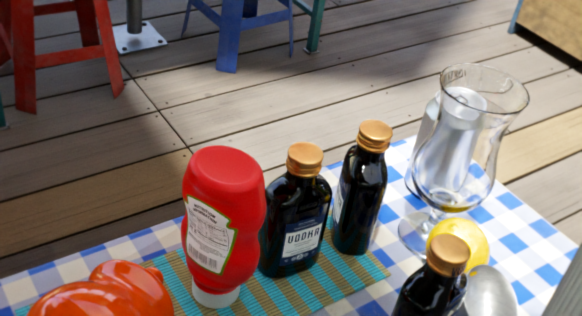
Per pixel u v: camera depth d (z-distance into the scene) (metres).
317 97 2.245
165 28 2.493
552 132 2.240
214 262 0.561
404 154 0.827
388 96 2.300
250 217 0.526
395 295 0.651
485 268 0.632
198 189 0.521
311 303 0.627
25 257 1.580
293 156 0.570
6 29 2.116
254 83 2.272
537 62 2.610
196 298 0.610
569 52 2.558
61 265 0.634
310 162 0.566
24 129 1.945
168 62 2.312
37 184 1.776
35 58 1.909
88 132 1.969
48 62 1.935
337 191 0.672
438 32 2.713
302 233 0.612
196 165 0.525
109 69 2.047
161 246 0.666
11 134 1.921
